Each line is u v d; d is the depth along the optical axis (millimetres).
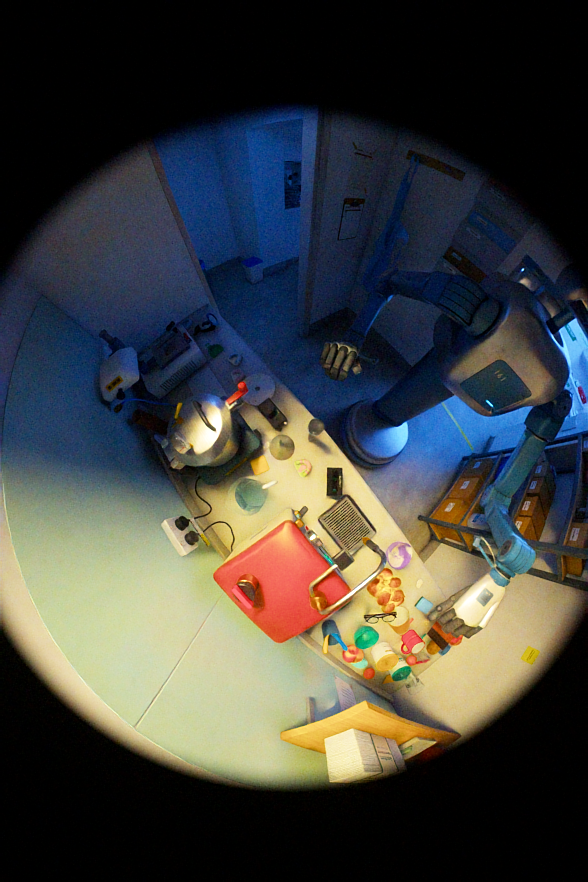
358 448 1378
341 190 493
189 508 602
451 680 315
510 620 339
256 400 724
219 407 500
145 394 751
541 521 498
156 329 769
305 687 299
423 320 1153
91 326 479
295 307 1899
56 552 131
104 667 77
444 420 1645
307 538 431
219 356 777
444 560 1108
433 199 365
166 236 404
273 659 341
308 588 343
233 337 797
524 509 583
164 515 465
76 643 71
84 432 319
